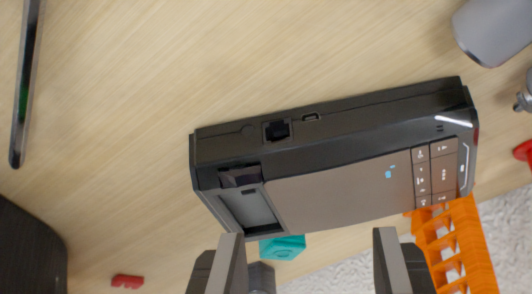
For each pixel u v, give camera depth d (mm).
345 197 252
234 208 265
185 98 234
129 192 297
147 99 233
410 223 357
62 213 311
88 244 347
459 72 233
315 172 231
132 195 300
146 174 283
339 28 207
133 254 365
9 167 268
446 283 316
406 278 156
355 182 242
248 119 243
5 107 230
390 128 227
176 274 401
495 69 233
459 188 264
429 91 229
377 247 171
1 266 273
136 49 208
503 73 236
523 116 264
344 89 237
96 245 349
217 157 238
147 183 290
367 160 228
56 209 306
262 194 245
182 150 267
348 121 231
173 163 276
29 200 296
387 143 227
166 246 359
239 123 243
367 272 419
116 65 214
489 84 242
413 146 227
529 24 175
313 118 237
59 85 221
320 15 200
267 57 217
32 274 292
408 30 210
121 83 223
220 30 203
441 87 229
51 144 255
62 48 204
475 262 290
